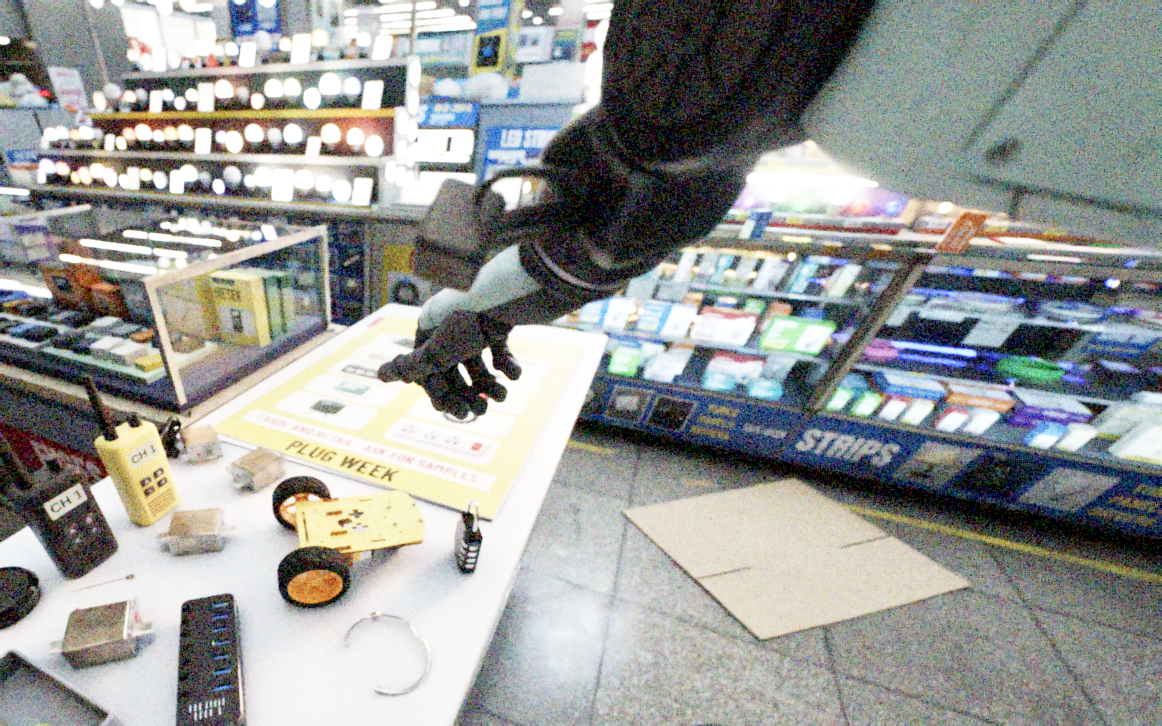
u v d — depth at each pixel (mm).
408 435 672
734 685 1363
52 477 420
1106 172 90
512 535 520
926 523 1891
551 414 729
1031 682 1364
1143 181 87
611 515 1943
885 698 1330
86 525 456
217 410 745
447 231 145
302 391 781
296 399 760
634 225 174
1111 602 1584
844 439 1967
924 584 1639
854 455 1984
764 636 1478
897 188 116
